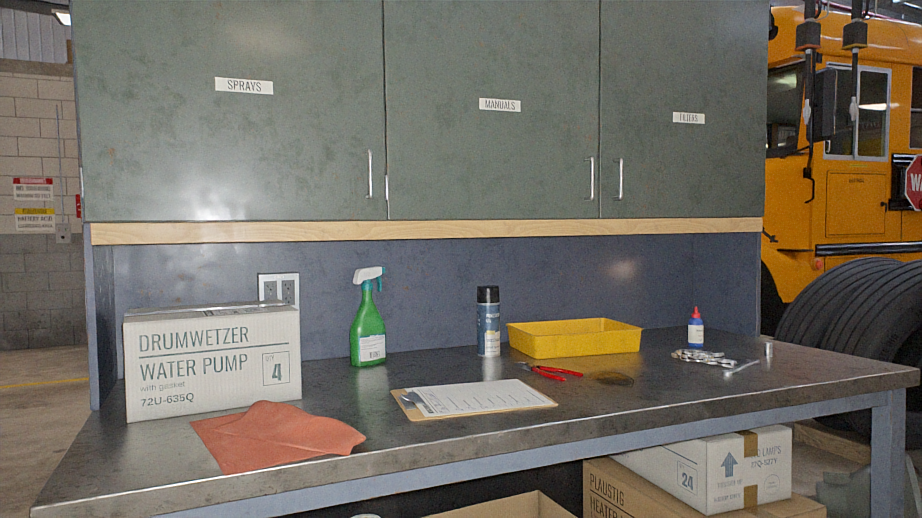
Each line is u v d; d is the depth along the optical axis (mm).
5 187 6410
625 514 1834
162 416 1223
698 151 1856
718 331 2126
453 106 1545
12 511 2744
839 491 2216
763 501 1688
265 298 1625
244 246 1652
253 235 1373
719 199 1897
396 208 1500
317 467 991
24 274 6507
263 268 1674
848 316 3150
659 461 1790
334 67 1426
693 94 1837
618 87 1733
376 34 1461
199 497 925
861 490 2156
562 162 1675
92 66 1243
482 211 1589
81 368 5552
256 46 1359
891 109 4908
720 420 1362
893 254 5010
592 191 1672
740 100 1909
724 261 2118
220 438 1097
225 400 1274
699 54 1838
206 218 1336
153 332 1208
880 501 1603
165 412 1225
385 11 1466
